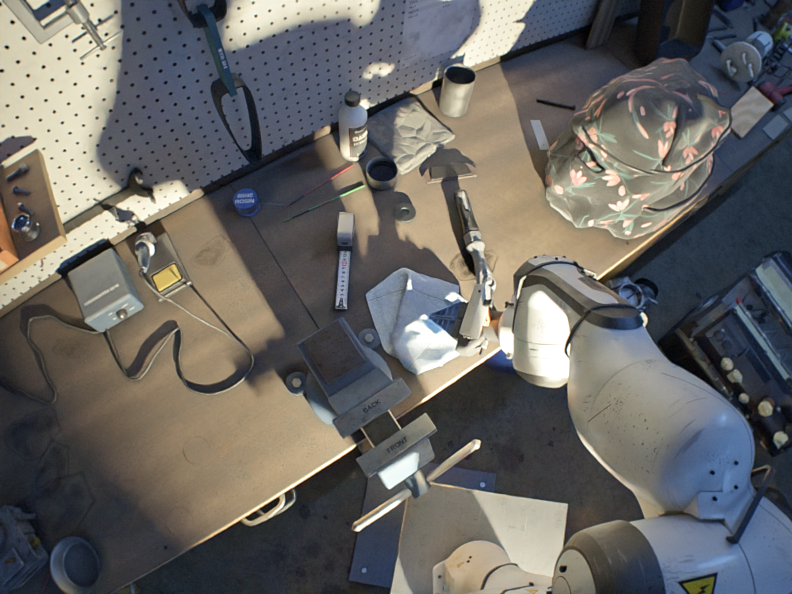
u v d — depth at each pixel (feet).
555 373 1.900
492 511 2.821
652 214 2.937
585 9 3.685
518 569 2.097
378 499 5.336
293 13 2.244
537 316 1.884
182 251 3.010
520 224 3.242
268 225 3.117
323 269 3.021
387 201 3.241
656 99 2.580
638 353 1.219
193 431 2.595
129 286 2.688
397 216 3.177
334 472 5.458
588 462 5.660
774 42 4.591
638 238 3.275
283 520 5.212
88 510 2.368
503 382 5.988
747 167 5.631
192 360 2.748
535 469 5.600
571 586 0.809
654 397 1.000
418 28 2.871
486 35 3.323
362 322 2.905
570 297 1.523
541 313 1.873
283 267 3.010
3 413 2.516
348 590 4.965
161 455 2.529
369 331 2.839
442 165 3.352
